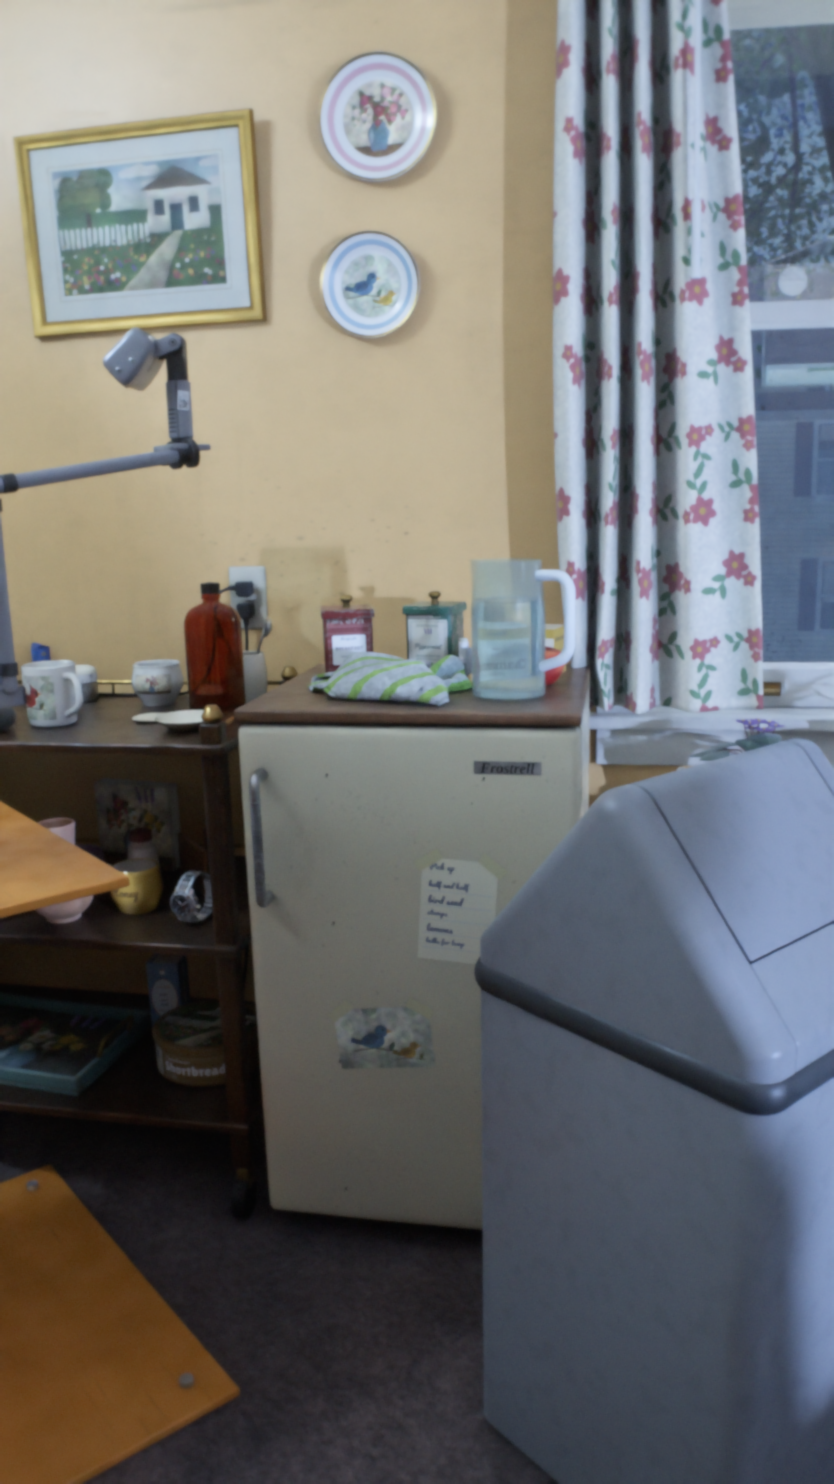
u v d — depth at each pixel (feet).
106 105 5.989
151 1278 5.188
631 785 3.309
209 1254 5.359
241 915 5.717
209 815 5.177
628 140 5.390
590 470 5.783
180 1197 5.823
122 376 4.494
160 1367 4.567
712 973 3.038
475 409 6.005
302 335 6.085
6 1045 6.337
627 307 5.591
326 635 5.617
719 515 5.613
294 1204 5.420
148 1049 6.323
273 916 5.074
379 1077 5.164
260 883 4.893
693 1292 3.261
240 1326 4.864
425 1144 5.202
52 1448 4.143
